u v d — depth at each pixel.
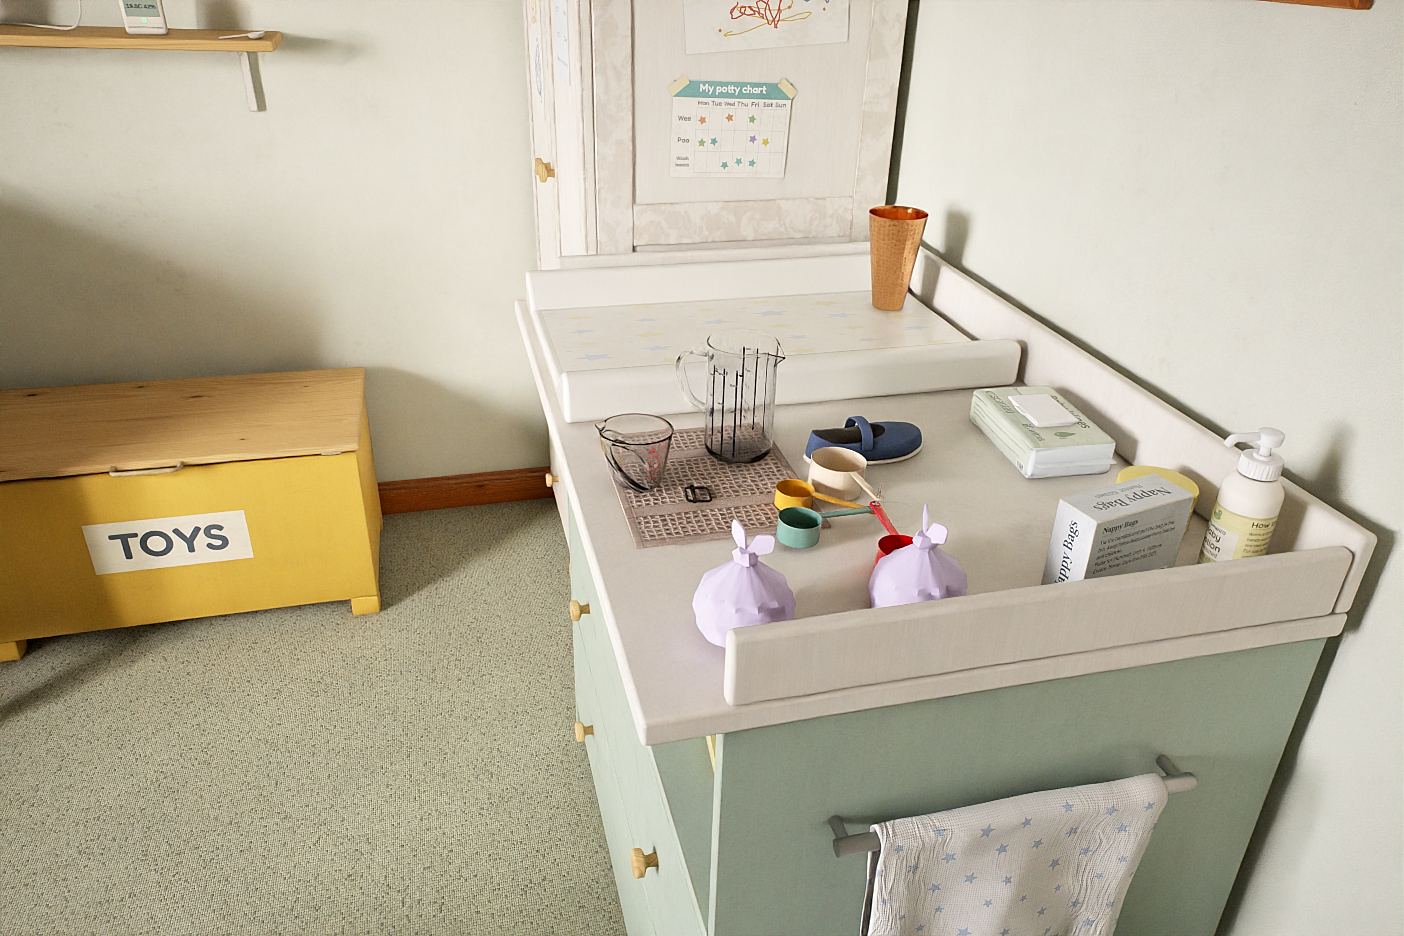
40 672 2.190
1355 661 0.991
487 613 2.409
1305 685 1.014
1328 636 0.970
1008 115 1.468
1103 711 0.955
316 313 2.506
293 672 2.207
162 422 2.234
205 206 2.334
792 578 0.981
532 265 2.588
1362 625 0.979
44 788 1.911
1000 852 0.945
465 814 1.876
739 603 0.850
